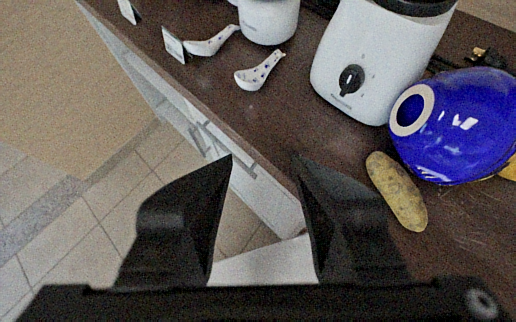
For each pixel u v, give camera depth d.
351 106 0.294
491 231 0.245
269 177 0.460
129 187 1.230
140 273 0.063
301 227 0.623
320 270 0.100
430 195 0.264
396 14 0.207
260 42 0.376
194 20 0.430
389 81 0.242
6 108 0.772
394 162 0.248
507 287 0.220
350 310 0.055
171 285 0.062
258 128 0.311
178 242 0.070
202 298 0.057
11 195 1.212
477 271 0.226
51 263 1.053
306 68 0.366
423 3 0.196
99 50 0.918
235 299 0.057
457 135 0.187
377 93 0.258
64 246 1.088
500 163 0.183
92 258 1.062
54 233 1.117
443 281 0.061
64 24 0.784
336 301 0.057
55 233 1.117
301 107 0.328
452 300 0.057
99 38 0.895
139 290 0.059
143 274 0.062
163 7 0.452
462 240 0.240
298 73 0.361
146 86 1.152
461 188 0.268
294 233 0.754
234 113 0.323
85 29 0.842
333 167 0.282
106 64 0.969
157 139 1.376
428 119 0.197
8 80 0.740
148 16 0.437
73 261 1.057
